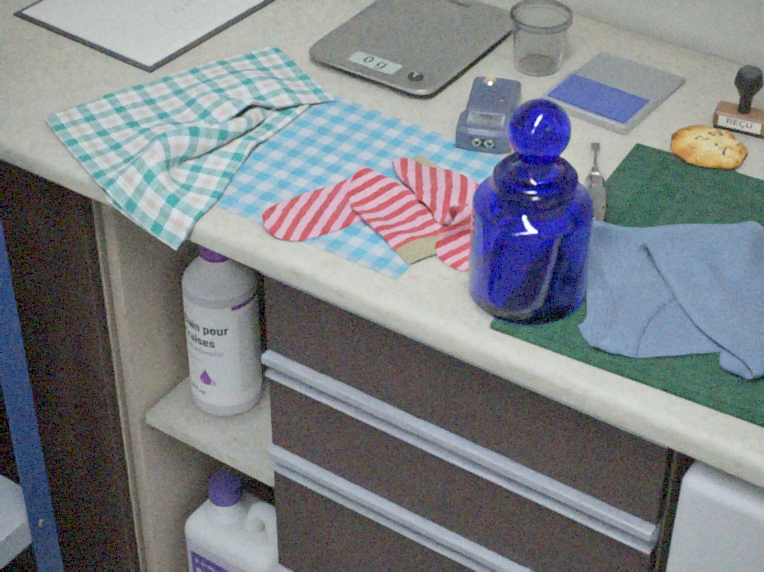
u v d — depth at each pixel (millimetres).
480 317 1423
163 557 2072
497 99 1680
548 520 1531
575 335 1397
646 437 1387
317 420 1660
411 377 1535
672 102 1724
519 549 1581
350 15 1876
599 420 1417
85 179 1604
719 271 1452
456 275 1472
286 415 1687
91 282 1768
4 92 1726
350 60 1754
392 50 1773
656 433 1328
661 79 1752
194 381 1885
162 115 1681
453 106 1713
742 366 1349
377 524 1698
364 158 1627
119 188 1560
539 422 1464
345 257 1491
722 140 1633
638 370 1360
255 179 1594
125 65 1776
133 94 1716
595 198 1511
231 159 1615
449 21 1829
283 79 1737
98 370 1857
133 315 1810
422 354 1508
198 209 1544
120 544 2050
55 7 1874
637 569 1495
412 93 1734
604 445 1431
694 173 1606
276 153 1633
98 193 1601
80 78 1752
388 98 1725
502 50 1812
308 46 1815
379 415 1579
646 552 1466
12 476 2122
